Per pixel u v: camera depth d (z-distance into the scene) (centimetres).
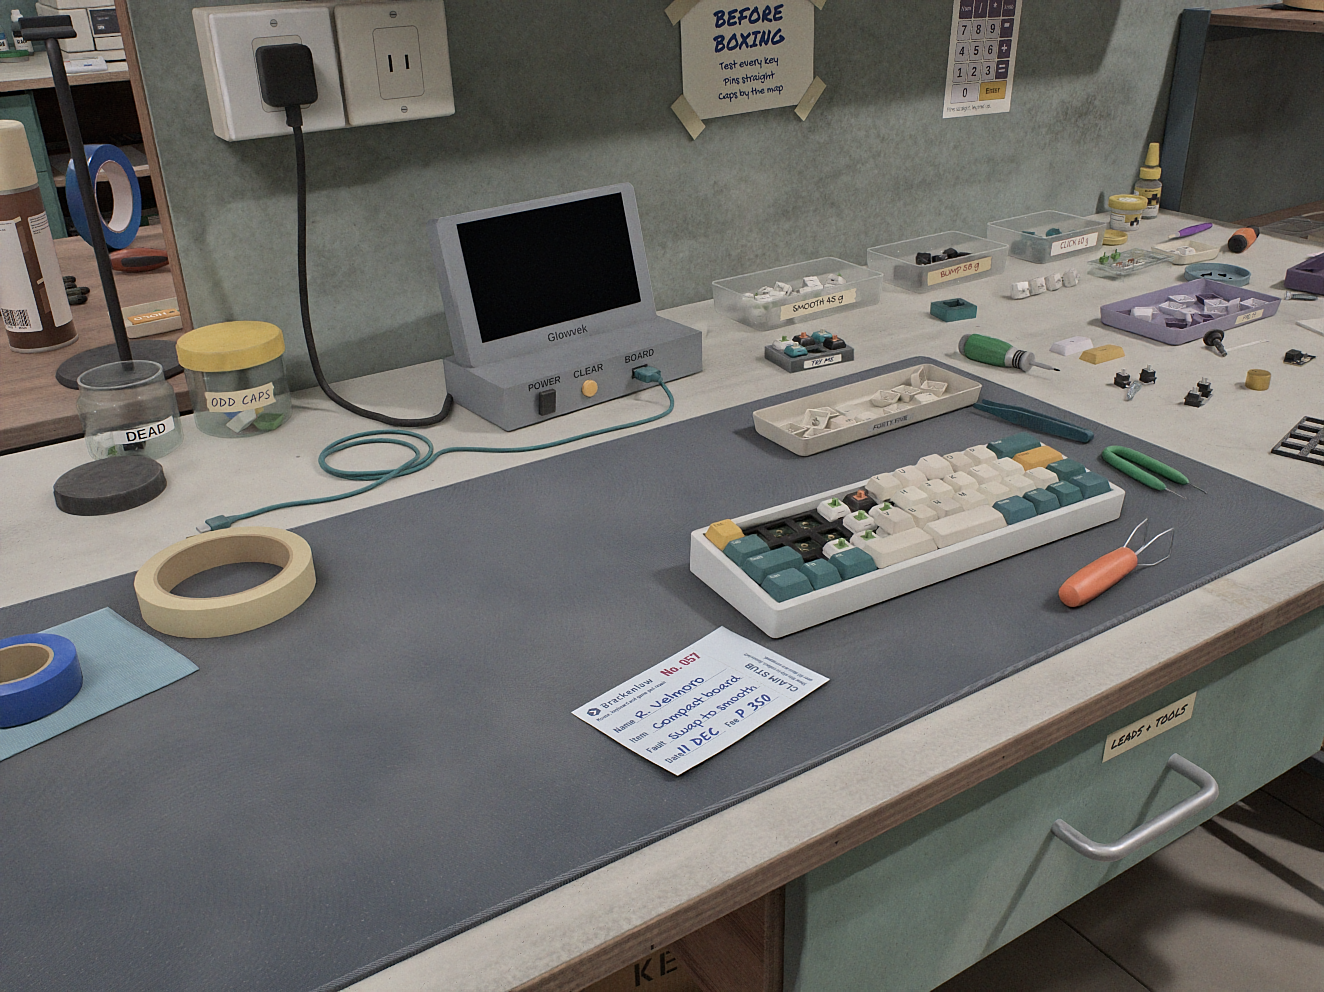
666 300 116.9
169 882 49.1
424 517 77.7
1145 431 87.8
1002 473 75.1
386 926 46.7
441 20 91.0
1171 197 149.3
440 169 99.9
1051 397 94.1
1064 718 58.4
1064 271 120.6
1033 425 87.7
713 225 116.8
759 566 65.0
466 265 91.5
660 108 109.0
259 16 84.1
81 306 122.3
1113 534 73.3
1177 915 144.7
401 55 90.3
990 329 108.9
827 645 63.3
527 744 56.5
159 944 46.1
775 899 56.0
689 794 53.1
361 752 56.3
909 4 120.1
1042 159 138.4
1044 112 135.8
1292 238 134.0
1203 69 148.1
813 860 51.4
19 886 49.1
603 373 94.1
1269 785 165.1
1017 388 95.9
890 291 120.0
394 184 98.2
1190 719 68.2
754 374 100.2
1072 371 99.0
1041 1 129.6
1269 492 77.9
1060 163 140.3
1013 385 96.5
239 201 92.1
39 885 49.1
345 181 96.0
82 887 48.9
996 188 136.0
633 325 101.1
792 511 71.9
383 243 99.5
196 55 86.9
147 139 89.4
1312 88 161.8
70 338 111.5
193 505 80.8
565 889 48.6
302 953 45.6
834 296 112.4
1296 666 73.3
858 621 65.3
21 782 54.9
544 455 86.6
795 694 59.1
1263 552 70.9
